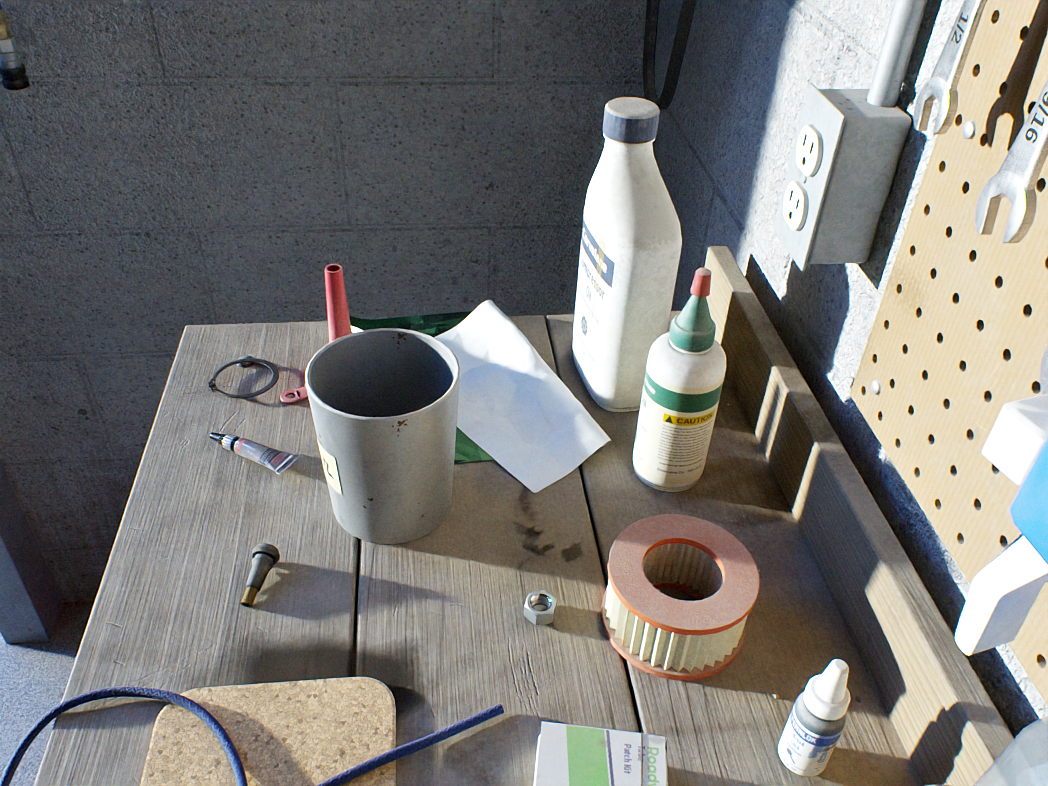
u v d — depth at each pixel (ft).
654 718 1.724
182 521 2.081
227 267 4.138
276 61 3.593
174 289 4.181
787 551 2.070
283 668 1.780
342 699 1.723
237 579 1.954
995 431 0.689
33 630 5.133
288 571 1.975
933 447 1.640
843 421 2.159
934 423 1.634
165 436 2.309
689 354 2.002
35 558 5.054
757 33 2.608
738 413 2.459
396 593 1.939
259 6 3.460
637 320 2.257
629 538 1.868
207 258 4.099
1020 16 1.367
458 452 2.291
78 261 4.045
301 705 1.710
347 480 1.932
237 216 3.987
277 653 1.807
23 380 4.409
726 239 2.930
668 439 2.104
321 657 1.803
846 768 1.657
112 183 3.835
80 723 1.678
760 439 2.350
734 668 1.818
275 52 3.571
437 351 2.016
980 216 1.289
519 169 3.984
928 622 1.639
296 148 3.822
